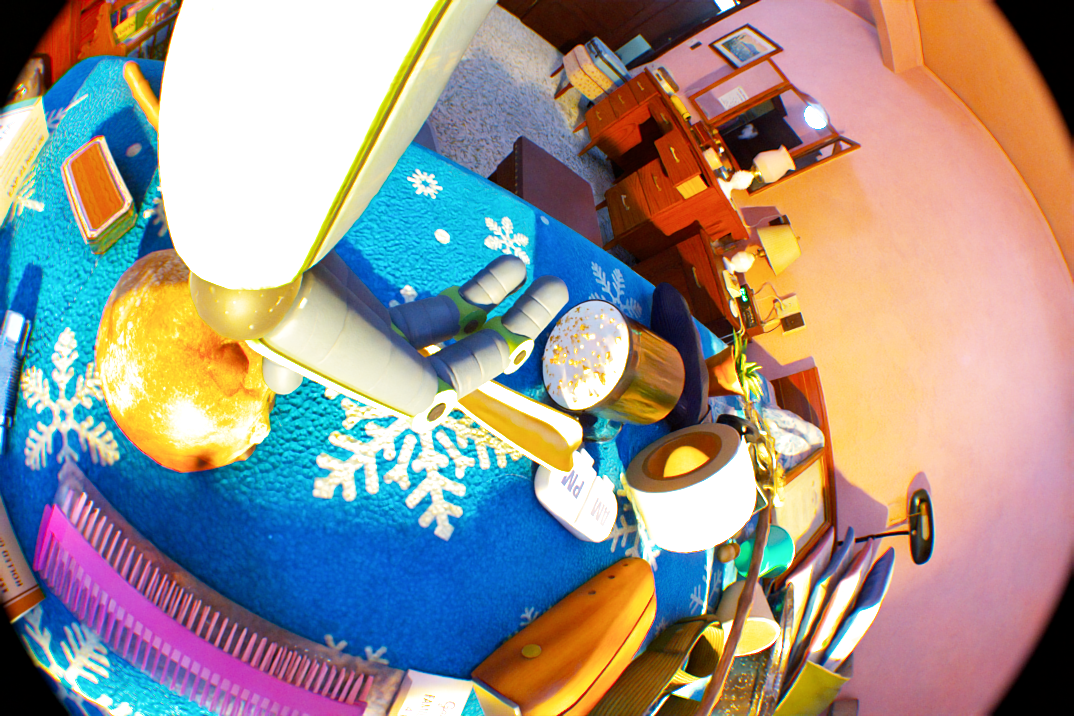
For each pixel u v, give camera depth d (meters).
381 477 0.168
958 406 0.571
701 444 0.309
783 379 1.206
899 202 0.829
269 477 0.127
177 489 0.091
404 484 0.176
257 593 0.101
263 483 0.124
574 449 0.234
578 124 2.281
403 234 0.221
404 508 0.171
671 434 0.341
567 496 0.230
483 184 0.298
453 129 1.262
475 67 1.582
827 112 1.094
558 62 2.705
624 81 1.969
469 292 0.111
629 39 2.705
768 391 1.086
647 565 0.262
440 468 0.194
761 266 1.436
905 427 0.775
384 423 0.179
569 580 0.232
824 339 1.144
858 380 0.990
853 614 0.416
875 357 0.938
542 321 0.114
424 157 0.256
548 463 0.214
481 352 0.101
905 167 0.767
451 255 0.247
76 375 0.056
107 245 0.073
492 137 1.436
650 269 1.485
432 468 0.191
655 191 1.427
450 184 0.267
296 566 0.121
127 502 0.067
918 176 0.712
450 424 0.208
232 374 0.092
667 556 0.335
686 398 0.375
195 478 0.099
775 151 1.042
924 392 0.724
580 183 0.936
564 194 0.844
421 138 0.780
